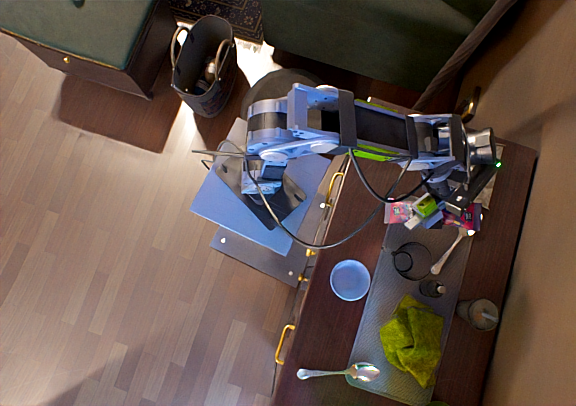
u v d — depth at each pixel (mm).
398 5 1286
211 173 935
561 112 903
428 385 805
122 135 1814
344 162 1304
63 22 1475
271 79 1753
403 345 785
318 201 1750
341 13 1388
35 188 1770
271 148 533
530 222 878
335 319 854
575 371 643
